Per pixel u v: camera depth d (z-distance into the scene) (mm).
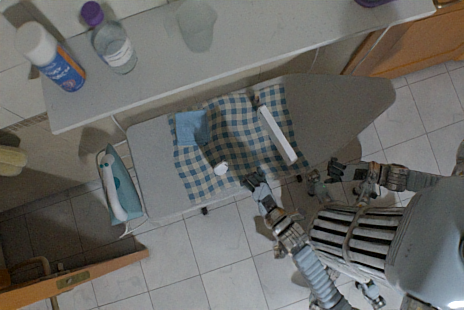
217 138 1331
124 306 2066
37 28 579
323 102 1352
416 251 828
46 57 607
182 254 2111
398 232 969
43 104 1039
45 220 2135
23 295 783
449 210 797
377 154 2197
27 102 991
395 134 2214
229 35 782
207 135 1326
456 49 2050
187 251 2114
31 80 891
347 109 1349
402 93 2252
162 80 768
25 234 2122
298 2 794
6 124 1068
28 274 2087
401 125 2223
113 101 761
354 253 1340
